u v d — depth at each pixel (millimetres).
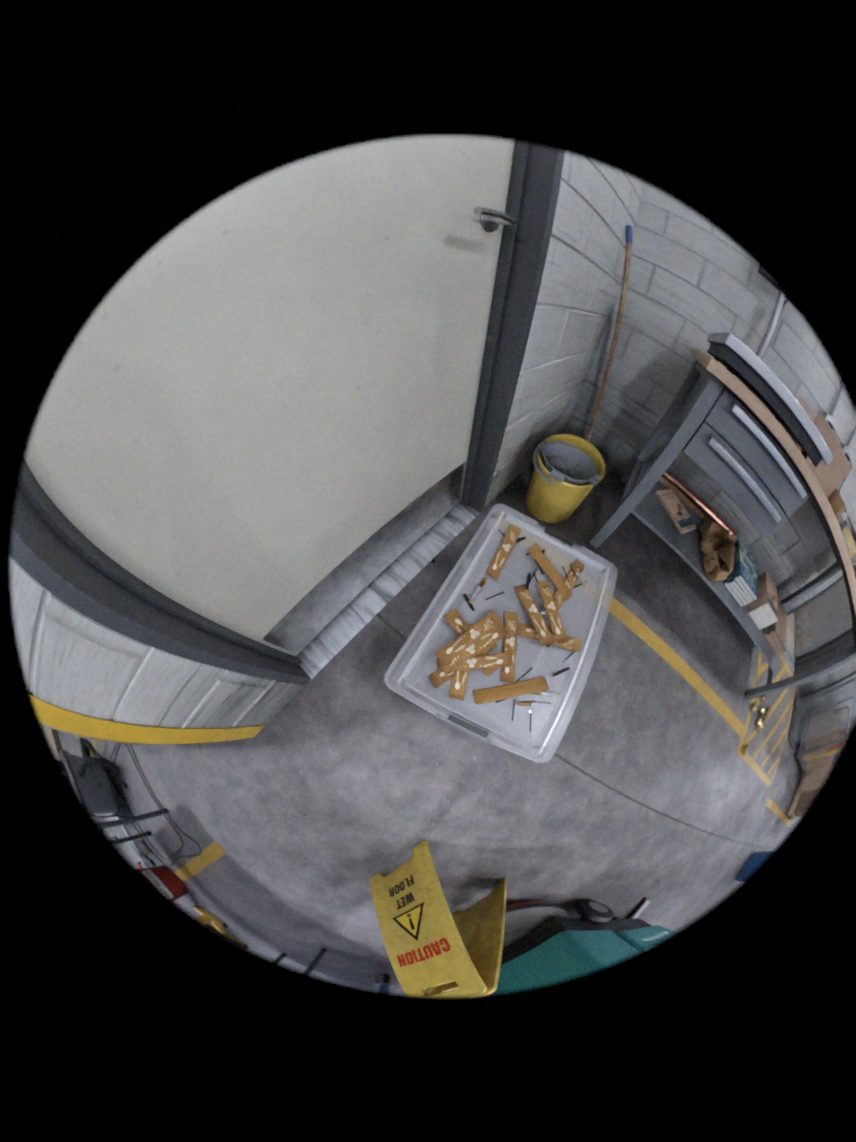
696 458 508
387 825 560
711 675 802
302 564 572
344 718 721
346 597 844
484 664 538
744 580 677
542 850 513
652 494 972
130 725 170
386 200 95
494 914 259
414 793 625
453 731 729
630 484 1004
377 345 342
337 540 630
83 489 85
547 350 586
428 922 201
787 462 246
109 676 134
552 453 965
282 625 632
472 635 549
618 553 1066
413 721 737
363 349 330
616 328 646
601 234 224
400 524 836
